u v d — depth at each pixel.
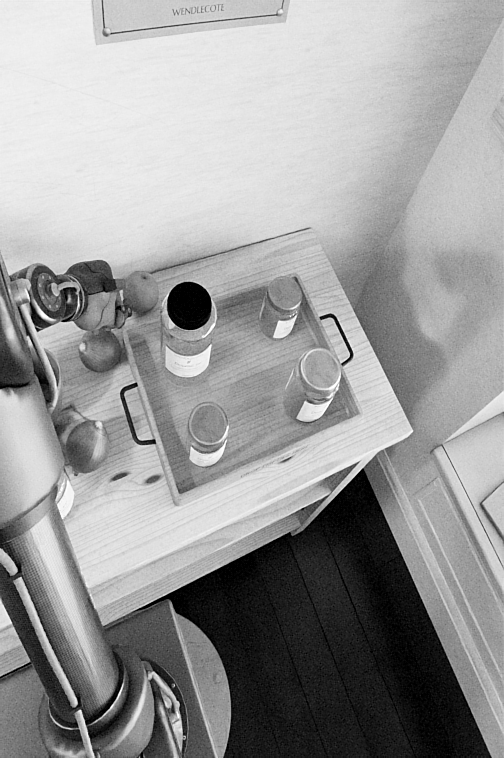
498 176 1.010
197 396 0.935
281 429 0.941
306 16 0.729
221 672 1.442
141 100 0.719
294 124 0.891
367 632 1.607
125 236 0.922
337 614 1.613
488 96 0.980
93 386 0.913
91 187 0.800
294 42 0.756
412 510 1.629
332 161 1.018
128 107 0.718
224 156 0.878
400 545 1.725
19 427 0.337
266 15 0.697
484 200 1.059
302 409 0.900
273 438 0.931
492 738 1.495
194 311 0.800
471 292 1.161
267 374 0.981
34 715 0.696
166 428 0.900
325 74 0.832
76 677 0.432
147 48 0.662
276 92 0.817
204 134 0.820
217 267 1.069
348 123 0.950
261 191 0.994
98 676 0.449
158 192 0.874
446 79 0.972
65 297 0.683
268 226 1.095
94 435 0.803
